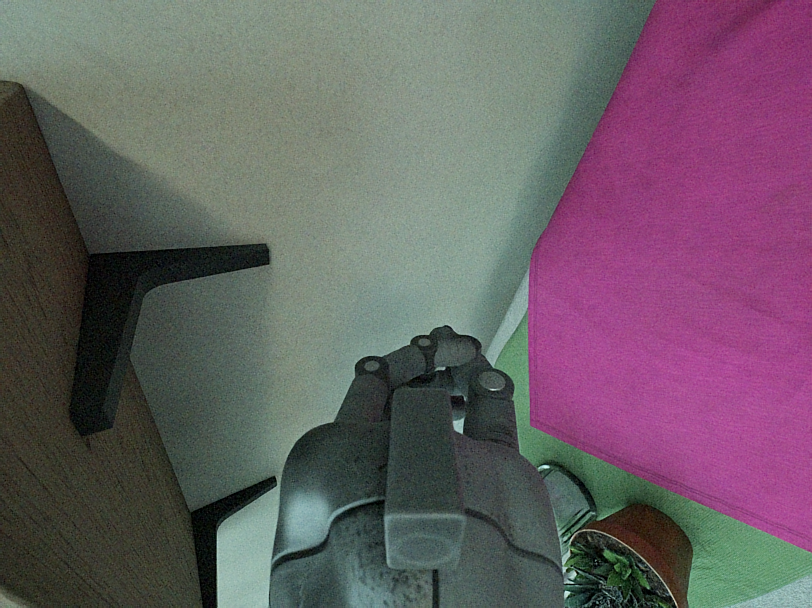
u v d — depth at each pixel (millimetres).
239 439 475
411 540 61
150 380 343
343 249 376
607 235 316
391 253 420
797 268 221
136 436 275
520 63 357
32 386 128
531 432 435
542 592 88
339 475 86
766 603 268
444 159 378
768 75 217
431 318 558
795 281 223
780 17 207
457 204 432
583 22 369
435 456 66
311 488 87
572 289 353
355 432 96
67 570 125
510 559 86
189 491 484
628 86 281
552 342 384
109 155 225
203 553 479
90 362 179
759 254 235
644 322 302
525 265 624
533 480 100
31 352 133
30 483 114
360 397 143
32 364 132
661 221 278
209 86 232
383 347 533
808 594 247
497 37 325
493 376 168
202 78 228
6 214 137
